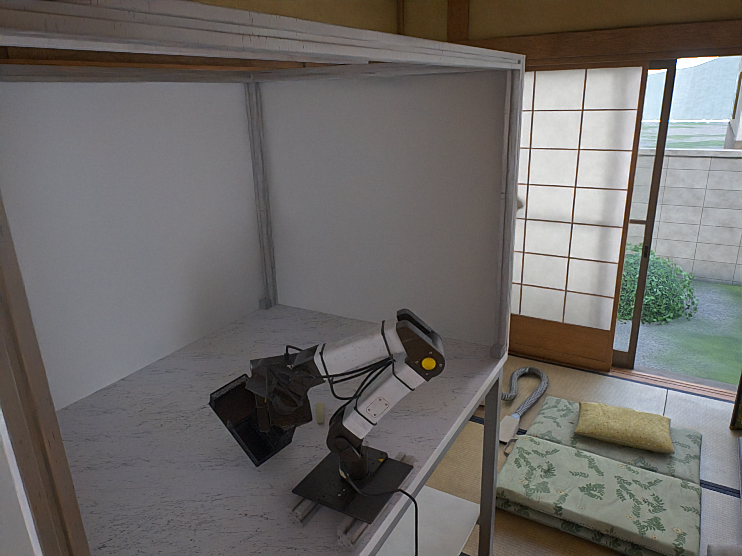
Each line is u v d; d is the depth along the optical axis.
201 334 2.037
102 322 1.670
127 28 0.486
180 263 1.903
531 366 3.636
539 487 2.369
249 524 1.142
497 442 1.965
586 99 3.154
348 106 1.902
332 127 1.959
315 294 2.231
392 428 1.453
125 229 1.696
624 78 3.026
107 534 1.127
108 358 1.706
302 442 1.406
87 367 1.647
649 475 2.421
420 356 1.045
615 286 3.358
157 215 1.792
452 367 1.764
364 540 1.092
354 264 2.088
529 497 2.315
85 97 1.528
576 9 3.004
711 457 2.699
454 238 1.847
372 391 1.115
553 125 3.288
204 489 1.248
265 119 2.097
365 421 1.122
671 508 2.233
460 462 2.718
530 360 3.717
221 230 2.053
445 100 1.723
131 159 1.680
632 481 2.383
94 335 1.653
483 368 1.752
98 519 1.168
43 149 1.448
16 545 0.495
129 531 1.133
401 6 3.476
